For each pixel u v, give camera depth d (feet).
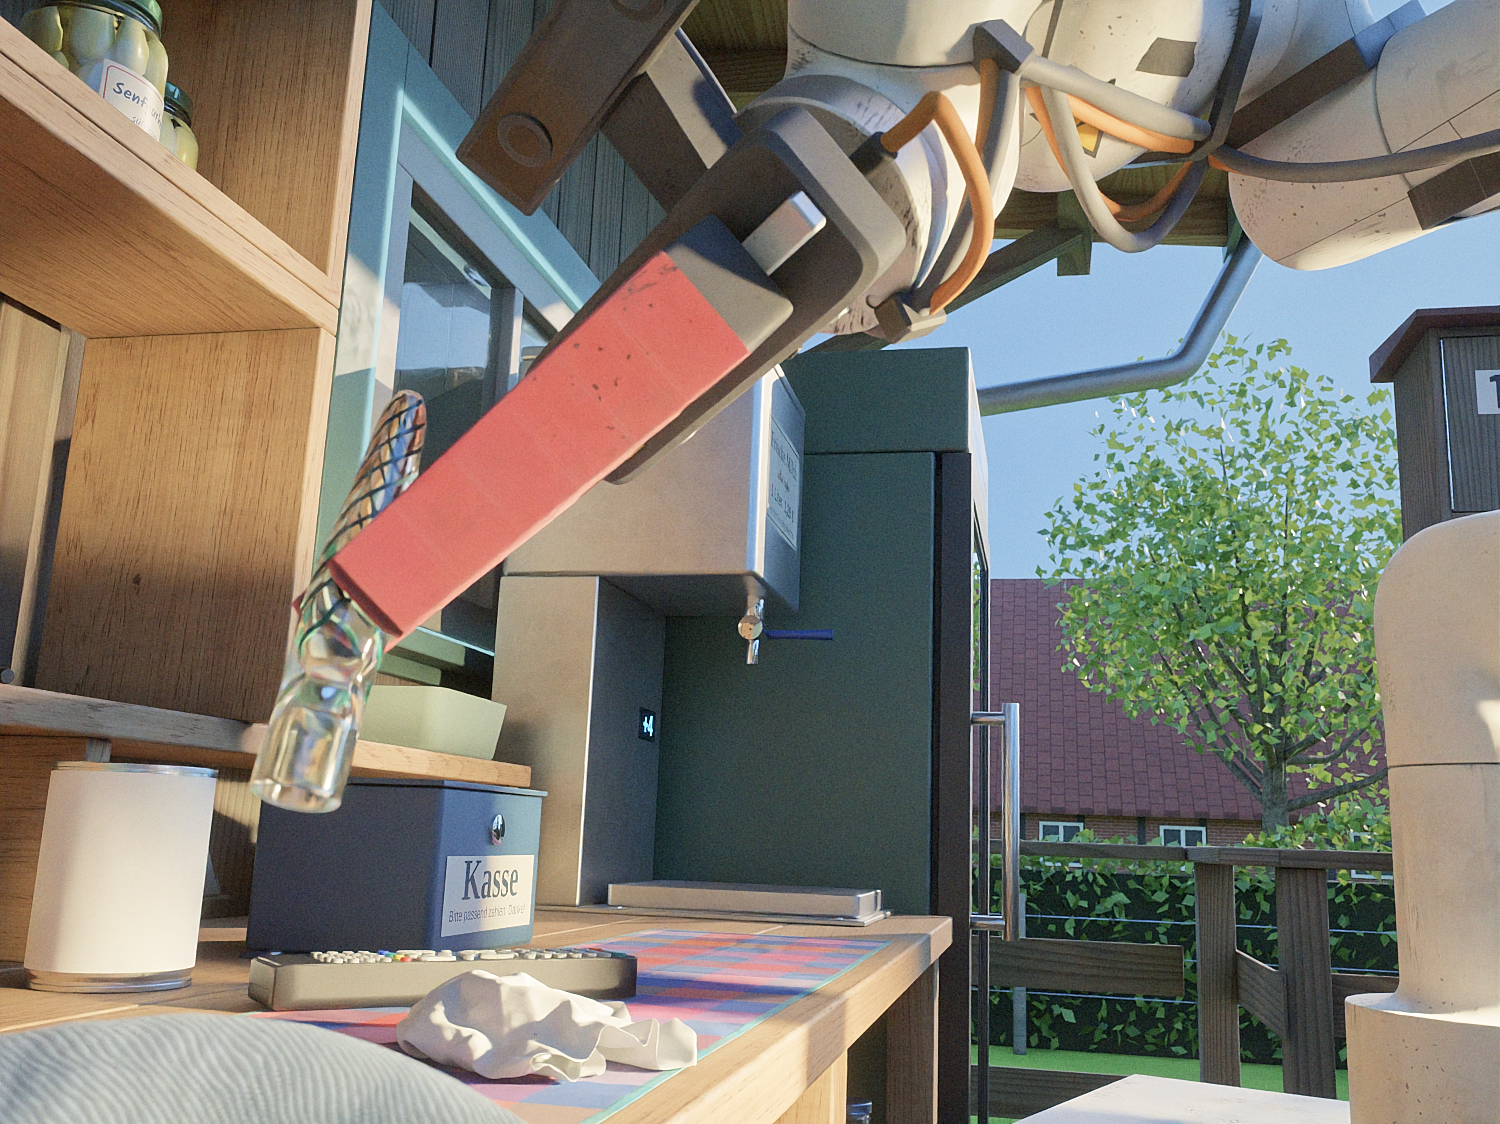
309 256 3.206
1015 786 5.608
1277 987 7.091
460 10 5.572
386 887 2.760
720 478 4.890
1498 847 1.717
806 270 1.061
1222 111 1.655
